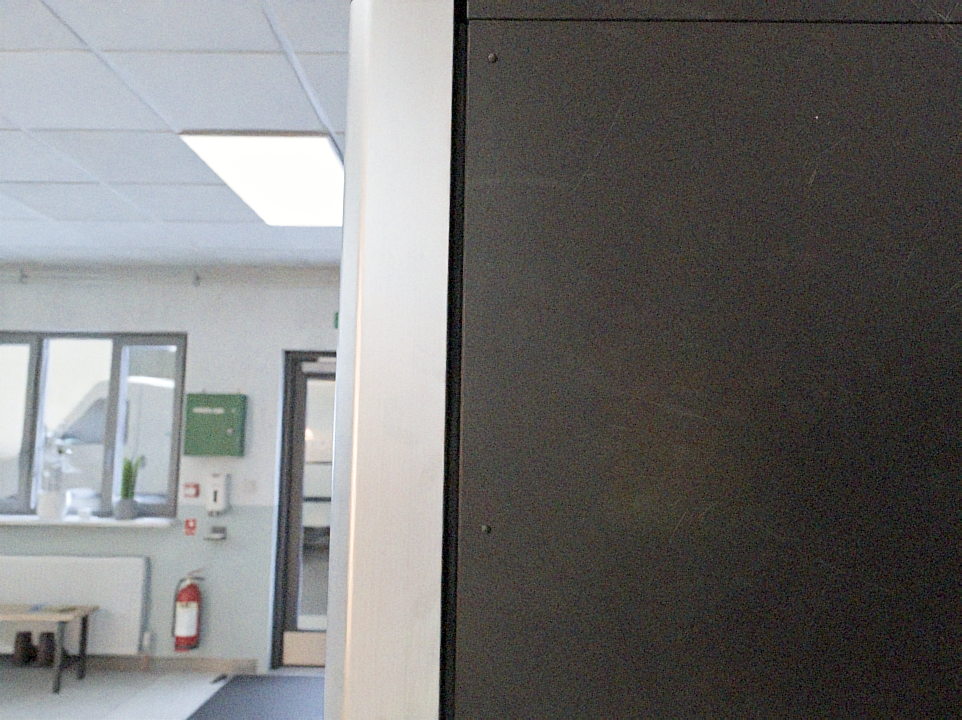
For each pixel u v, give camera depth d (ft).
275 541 16.571
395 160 1.569
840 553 1.470
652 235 1.545
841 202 1.549
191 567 16.321
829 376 1.509
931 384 1.505
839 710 1.438
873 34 1.589
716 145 1.565
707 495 1.486
